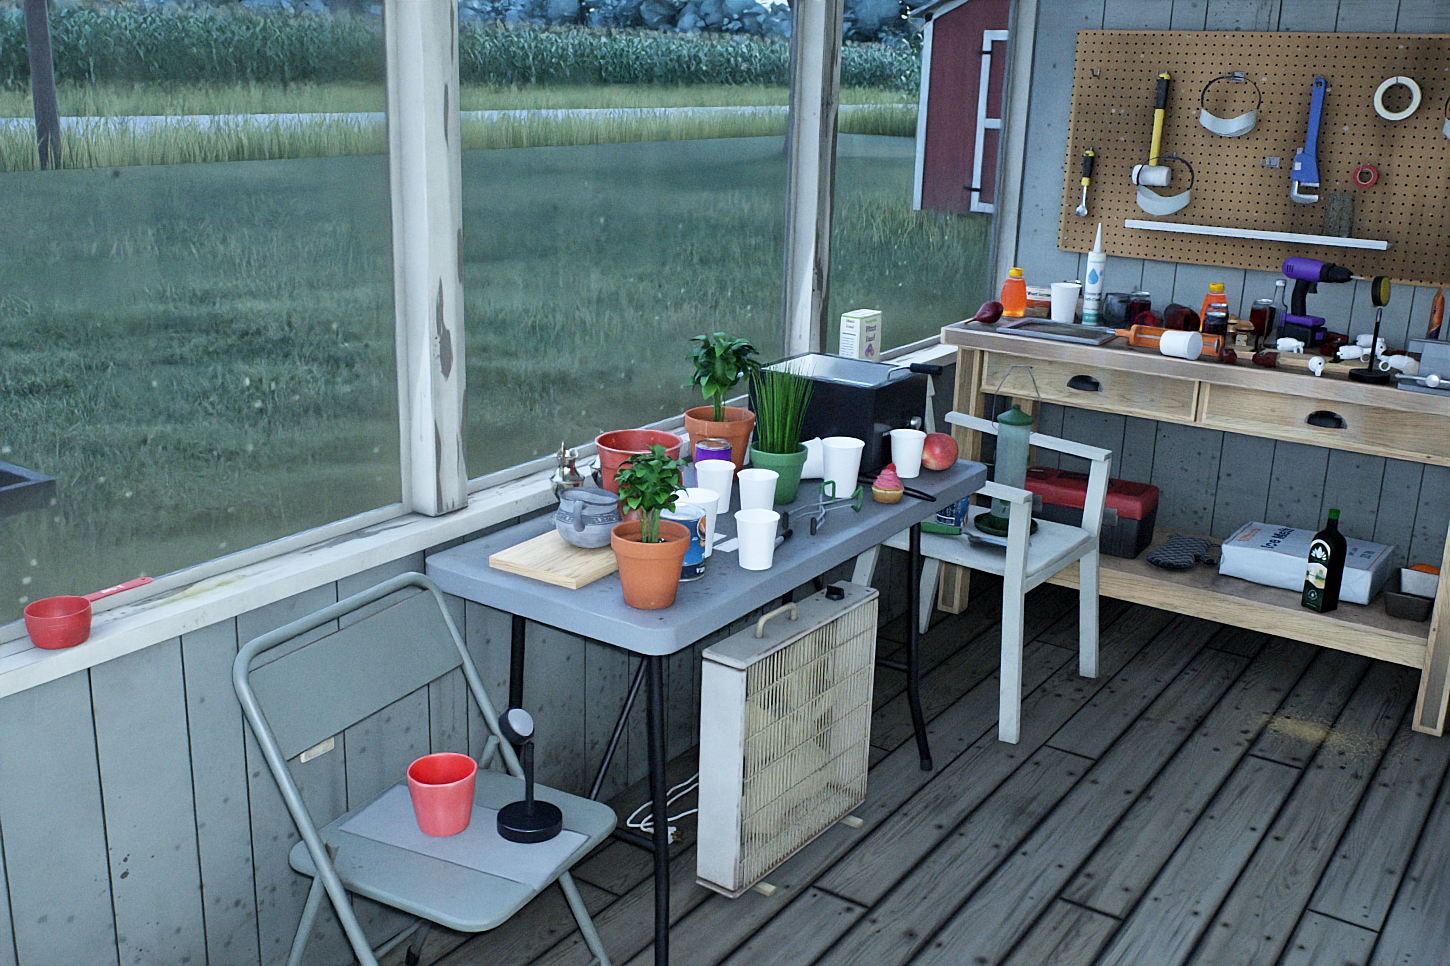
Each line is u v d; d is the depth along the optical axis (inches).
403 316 98.87
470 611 105.73
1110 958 105.36
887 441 122.58
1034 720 143.61
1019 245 179.55
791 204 138.49
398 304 98.28
